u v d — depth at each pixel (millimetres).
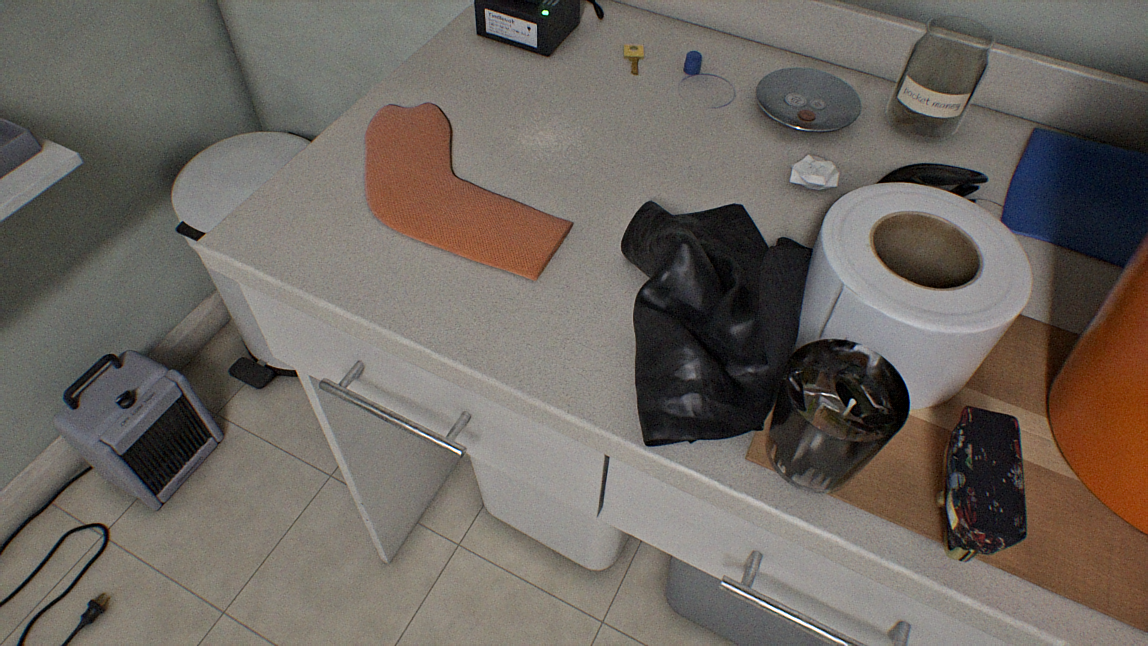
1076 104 824
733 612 1250
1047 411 615
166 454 1503
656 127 842
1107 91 801
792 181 774
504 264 703
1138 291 491
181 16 1386
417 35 1262
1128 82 791
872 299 548
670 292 618
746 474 581
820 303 596
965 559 512
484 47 934
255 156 1438
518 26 907
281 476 1550
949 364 564
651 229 672
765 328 577
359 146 814
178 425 1503
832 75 881
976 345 550
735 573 721
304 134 1613
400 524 1416
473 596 1406
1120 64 809
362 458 1172
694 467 584
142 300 1552
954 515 493
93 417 1354
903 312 541
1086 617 518
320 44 1390
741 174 796
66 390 1340
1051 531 552
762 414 575
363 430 1140
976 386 629
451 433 737
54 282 1356
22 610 1376
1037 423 608
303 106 1546
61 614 1373
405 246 724
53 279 1352
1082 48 816
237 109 1589
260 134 1500
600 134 833
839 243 582
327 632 1362
